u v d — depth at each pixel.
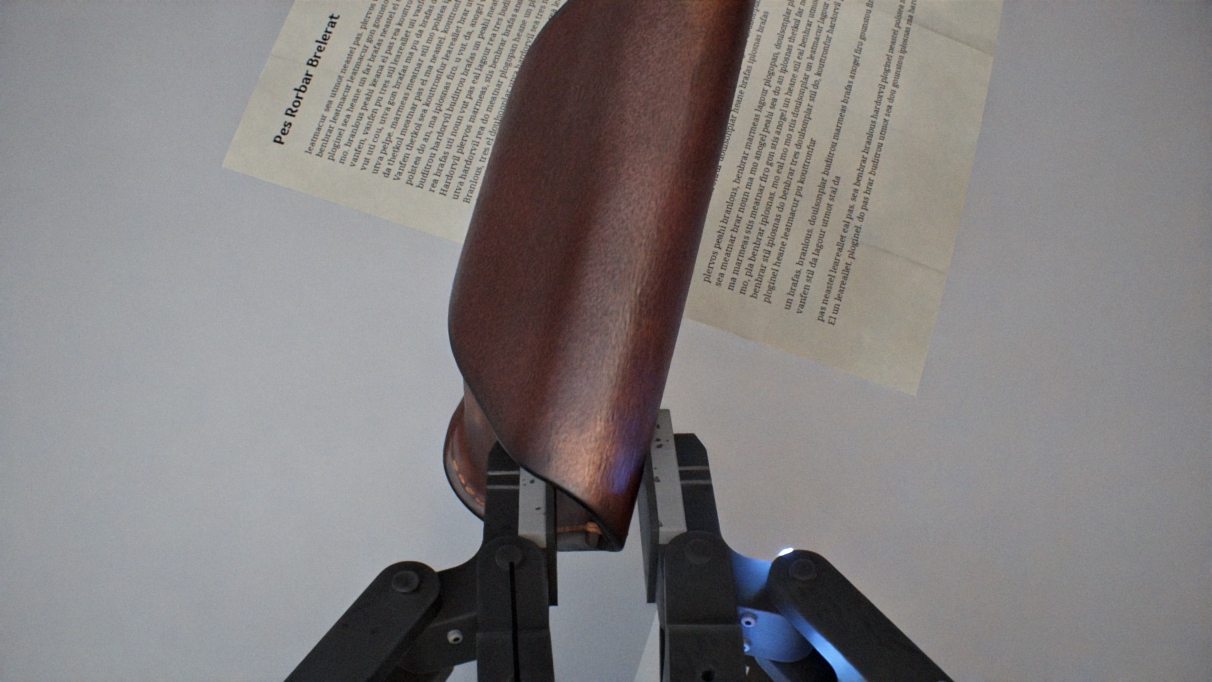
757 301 0.387
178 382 0.374
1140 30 0.412
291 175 0.387
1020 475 0.381
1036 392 0.386
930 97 0.401
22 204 0.381
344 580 0.367
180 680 0.358
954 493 0.380
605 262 0.195
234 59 0.393
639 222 0.195
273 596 0.365
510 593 0.168
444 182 0.389
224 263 0.381
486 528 0.187
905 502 0.378
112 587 0.362
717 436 0.379
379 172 0.388
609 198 0.198
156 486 0.368
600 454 0.188
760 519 0.376
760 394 0.382
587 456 0.188
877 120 0.399
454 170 0.389
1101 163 0.401
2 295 0.376
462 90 0.394
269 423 0.374
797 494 0.378
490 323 0.214
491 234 0.224
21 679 0.354
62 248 0.380
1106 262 0.395
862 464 0.380
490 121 0.393
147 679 0.357
